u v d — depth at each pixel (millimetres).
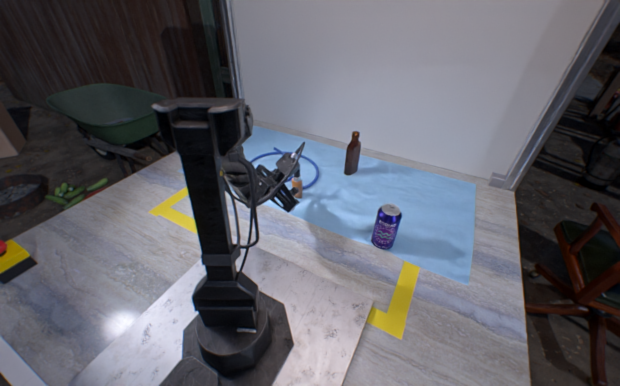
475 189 946
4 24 2911
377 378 496
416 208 863
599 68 6706
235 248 407
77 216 813
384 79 979
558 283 1507
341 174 1005
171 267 677
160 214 825
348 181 971
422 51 878
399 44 898
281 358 503
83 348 528
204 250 389
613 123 3225
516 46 765
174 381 434
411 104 980
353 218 823
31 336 544
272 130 1282
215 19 1672
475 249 737
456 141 975
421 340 550
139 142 2902
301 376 489
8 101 3755
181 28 1835
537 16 714
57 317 575
